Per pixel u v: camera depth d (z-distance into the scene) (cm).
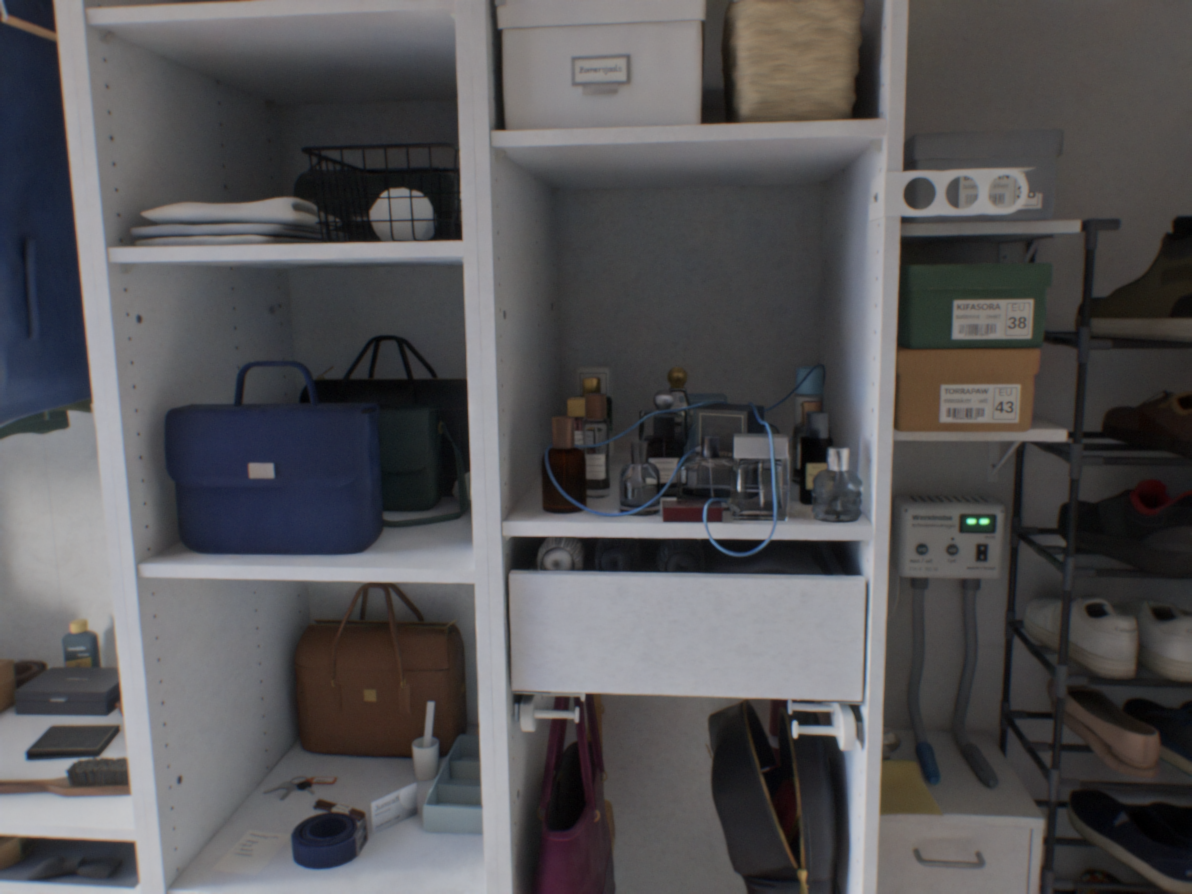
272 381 172.7
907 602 179.7
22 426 164.1
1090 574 146.4
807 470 130.0
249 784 164.2
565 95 117.5
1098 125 163.2
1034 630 164.6
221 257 122.6
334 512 131.5
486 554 124.8
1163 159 163.0
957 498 172.2
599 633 126.2
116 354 126.2
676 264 171.7
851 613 122.3
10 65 135.0
